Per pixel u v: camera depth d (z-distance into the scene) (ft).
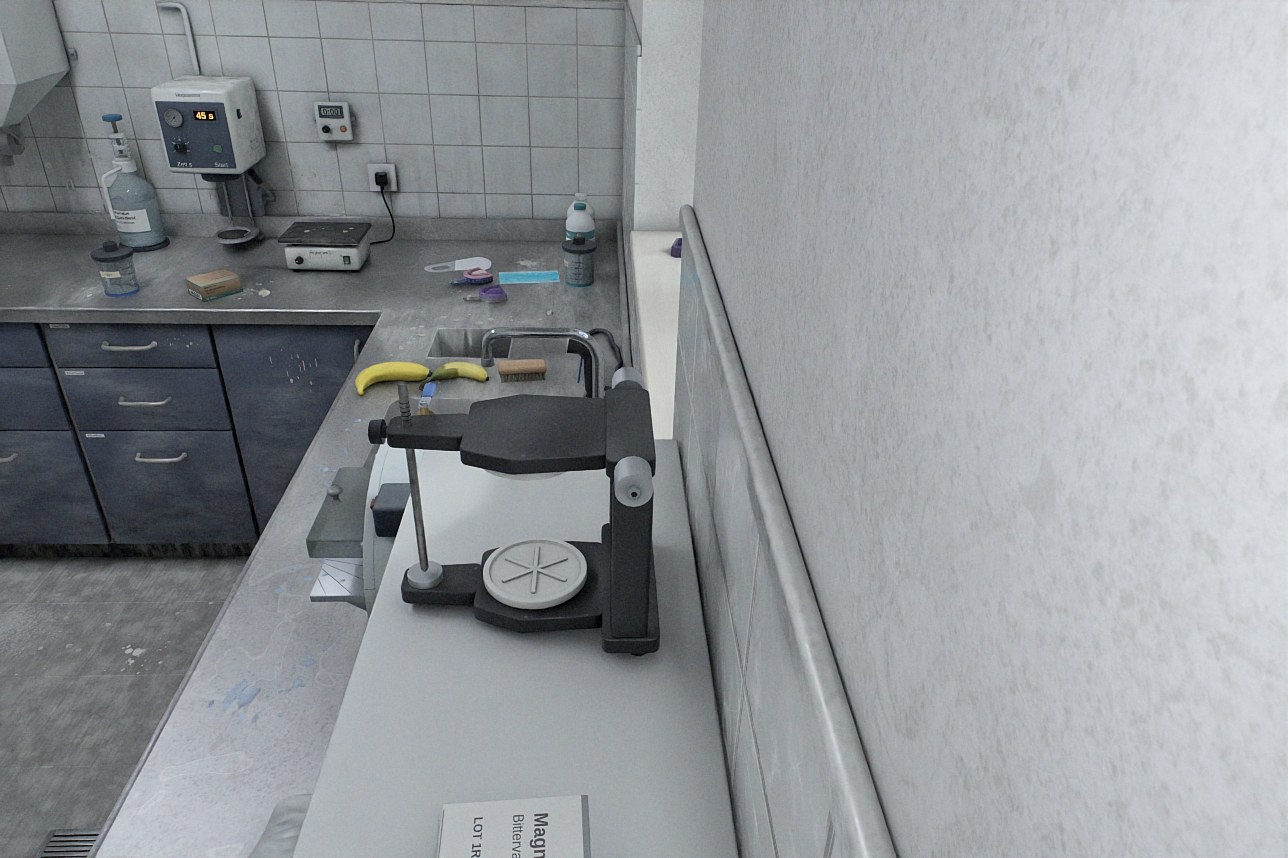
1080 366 0.503
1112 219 0.472
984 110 0.629
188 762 3.666
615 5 8.526
